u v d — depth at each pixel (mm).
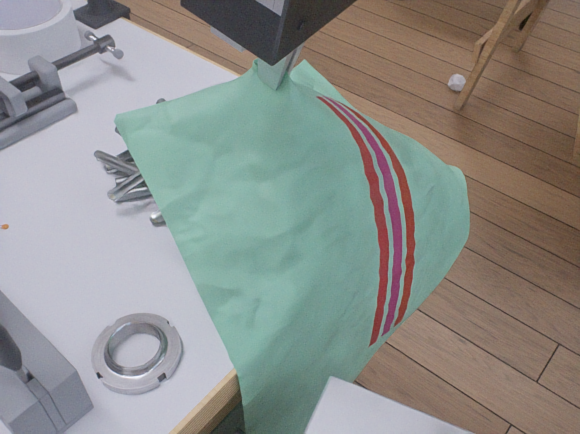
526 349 1292
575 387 1233
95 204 511
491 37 1662
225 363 410
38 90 601
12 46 616
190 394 394
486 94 1927
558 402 1210
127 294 448
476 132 1795
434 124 1819
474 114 1855
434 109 1870
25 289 450
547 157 1721
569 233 1523
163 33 2158
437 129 1802
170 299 445
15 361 324
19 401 341
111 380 392
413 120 1831
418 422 372
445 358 1275
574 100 1911
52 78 580
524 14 1888
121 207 509
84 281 455
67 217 500
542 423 1179
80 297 445
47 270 462
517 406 1203
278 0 288
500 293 1392
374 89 1939
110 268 464
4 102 538
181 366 408
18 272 460
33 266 465
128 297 446
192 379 401
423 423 372
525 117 1848
